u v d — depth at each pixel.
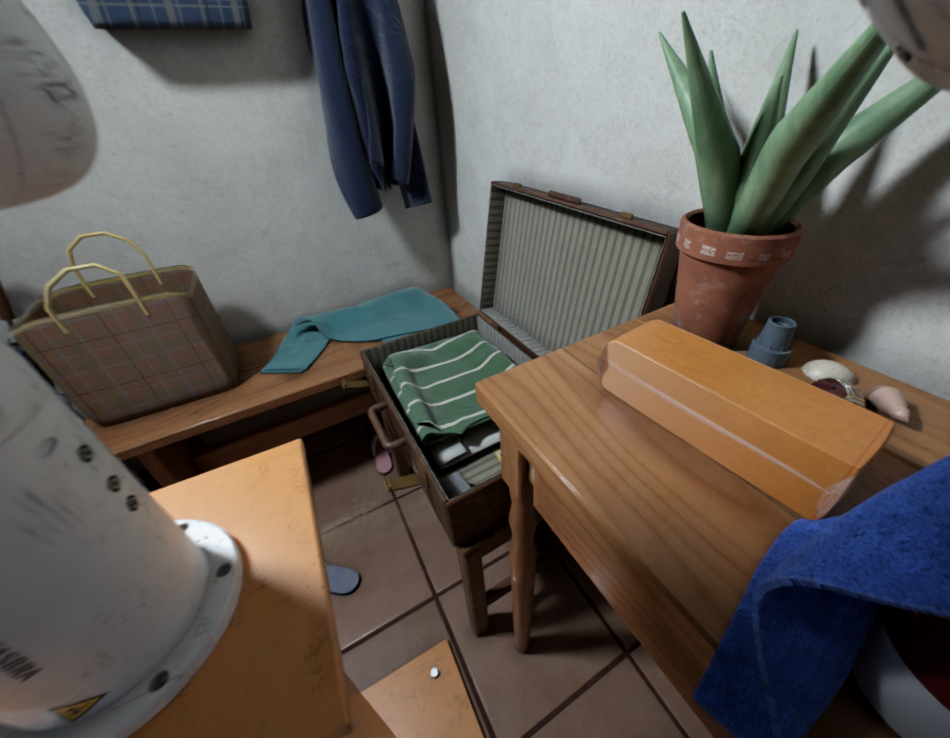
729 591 0.256
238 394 1.005
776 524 0.293
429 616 0.959
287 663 0.208
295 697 0.196
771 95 0.332
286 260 1.187
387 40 0.921
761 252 0.383
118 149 0.892
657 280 0.612
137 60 0.843
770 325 0.434
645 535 0.290
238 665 0.208
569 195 0.754
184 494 0.300
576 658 0.876
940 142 0.360
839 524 0.175
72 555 0.159
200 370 0.953
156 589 0.196
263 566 0.251
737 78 0.483
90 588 0.167
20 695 0.162
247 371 1.089
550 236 0.870
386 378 1.076
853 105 0.300
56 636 0.160
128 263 0.999
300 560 0.254
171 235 1.017
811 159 0.333
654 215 0.649
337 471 1.342
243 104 0.965
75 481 0.161
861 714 0.204
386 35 0.916
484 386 0.443
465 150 1.119
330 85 0.934
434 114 1.202
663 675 0.844
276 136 1.029
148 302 0.834
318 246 1.215
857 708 0.206
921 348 0.418
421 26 1.075
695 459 0.346
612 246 0.725
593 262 0.774
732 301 0.429
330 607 0.232
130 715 0.185
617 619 0.936
